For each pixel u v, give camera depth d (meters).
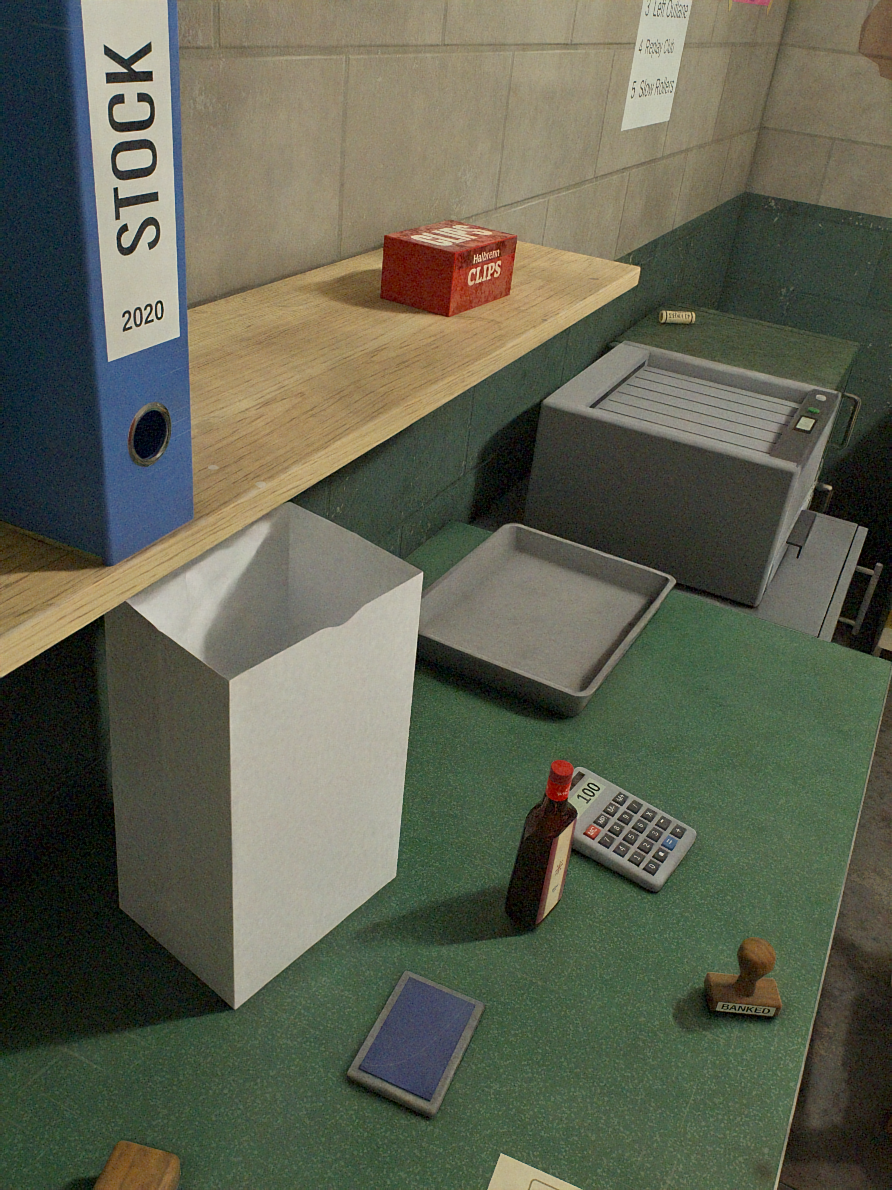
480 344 0.903
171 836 0.812
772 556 1.515
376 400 0.762
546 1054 0.838
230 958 0.813
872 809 2.282
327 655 0.743
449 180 1.273
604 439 1.552
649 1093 0.818
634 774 1.149
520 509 1.785
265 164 0.940
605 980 0.907
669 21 1.835
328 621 0.913
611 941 0.944
